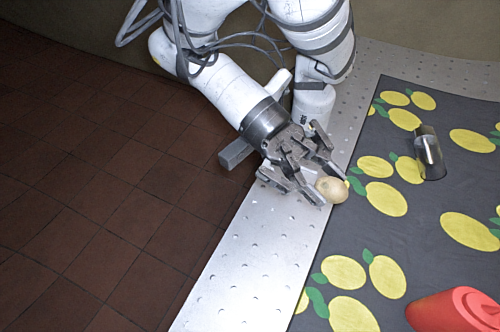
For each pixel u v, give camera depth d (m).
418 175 0.741
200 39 0.351
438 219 0.667
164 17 0.323
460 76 0.984
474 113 0.875
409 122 0.854
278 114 0.402
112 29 2.219
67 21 2.416
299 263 0.612
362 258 0.616
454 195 0.704
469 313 0.412
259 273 0.601
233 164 0.485
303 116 0.634
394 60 1.044
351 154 0.785
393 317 0.547
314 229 0.657
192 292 0.579
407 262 0.609
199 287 0.585
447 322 0.444
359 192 0.713
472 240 0.637
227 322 0.546
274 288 0.583
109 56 2.516
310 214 0.680
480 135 0.821
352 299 0.567
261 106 0.400
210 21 0.291
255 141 0.411
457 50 1.258
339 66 0.472
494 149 0.790
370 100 0.914
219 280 0.593
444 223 0.660
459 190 0.713
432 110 0.885
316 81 0.611
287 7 0.301
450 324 0.442
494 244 0.633
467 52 1.251
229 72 0.409
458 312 0.416
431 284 0.582
